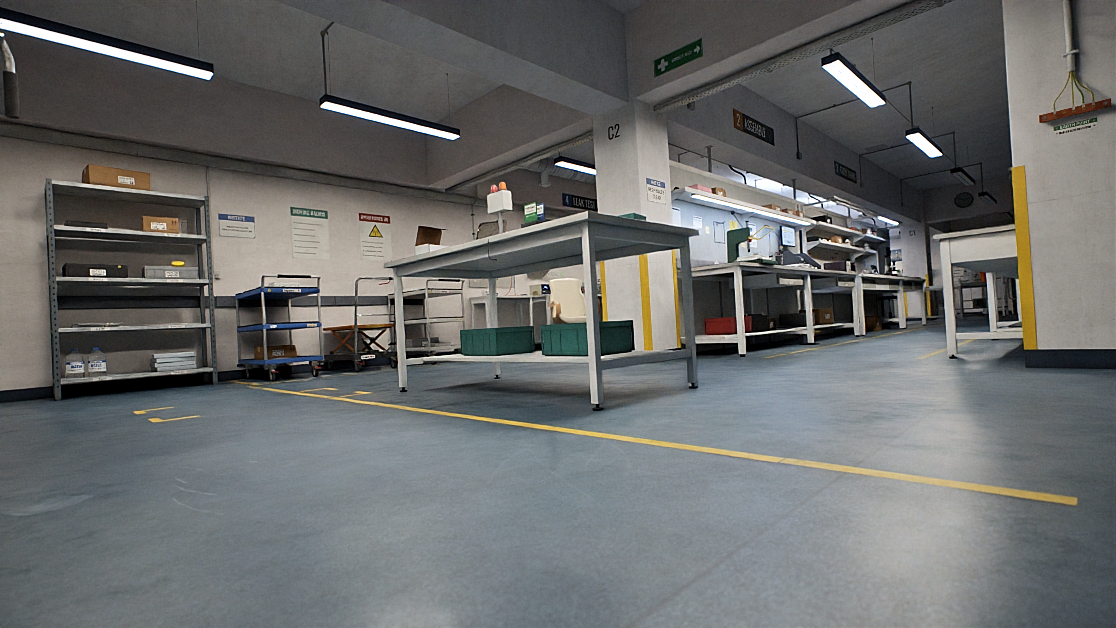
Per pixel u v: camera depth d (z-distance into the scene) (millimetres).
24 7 4265
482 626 676
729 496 1109
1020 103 2922
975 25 5350
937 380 2633
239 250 5694
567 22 4247
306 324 5230
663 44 4510
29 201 4598
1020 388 2263
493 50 3738
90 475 1632
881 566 775
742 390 2657
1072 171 2787
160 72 5167
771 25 3865
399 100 6281
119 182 4714
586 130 5461
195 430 2380
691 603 702
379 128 6734
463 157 6585
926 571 754
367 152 6605
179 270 4985
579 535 948
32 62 4549
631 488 1197
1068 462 1217
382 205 6870
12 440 2405
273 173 5922
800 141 7613
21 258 4546
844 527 920
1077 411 1751
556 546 906
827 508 1012
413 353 7073
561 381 3565
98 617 759
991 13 5147
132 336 5032
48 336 4636
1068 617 630
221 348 5532
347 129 6441
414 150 7069
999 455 1300
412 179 7026
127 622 740
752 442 1565
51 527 1165
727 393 2583
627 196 4815
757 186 11492
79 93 4747
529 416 2239
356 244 6600
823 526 929
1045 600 668
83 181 4707
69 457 1934
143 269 4896
